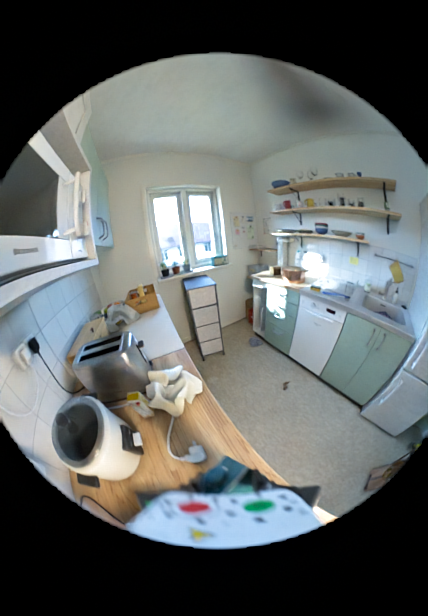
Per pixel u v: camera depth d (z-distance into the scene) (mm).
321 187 878
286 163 1070
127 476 96
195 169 1256
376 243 659
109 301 1313
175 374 410
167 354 579
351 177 480
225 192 1559
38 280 75
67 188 120
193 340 2028
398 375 294
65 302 477
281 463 481
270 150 1055
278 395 1078
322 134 445
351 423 523
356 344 682
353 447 310
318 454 433
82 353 306
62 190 104
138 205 1144
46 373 196
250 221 1884
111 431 148
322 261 1277
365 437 312
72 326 502
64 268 144
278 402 1010
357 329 669
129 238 1231
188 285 1370
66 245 167
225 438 250
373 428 326
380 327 496
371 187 433
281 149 974
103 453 91
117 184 916
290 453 538
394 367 357
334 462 292
